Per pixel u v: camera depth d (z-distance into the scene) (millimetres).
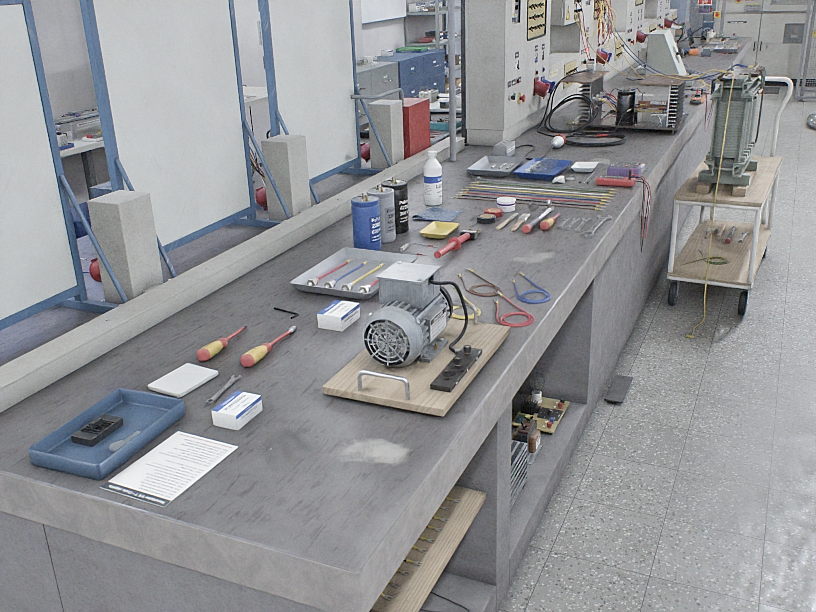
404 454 1581
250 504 1450
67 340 1986
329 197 3351
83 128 5024
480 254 2641
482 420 1767
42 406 1804
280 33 3012
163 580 1520
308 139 3279
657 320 4220
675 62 5785
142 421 1723
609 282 3357
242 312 2260
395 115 3641
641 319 4238
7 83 2001
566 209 3081
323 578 1315
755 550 2580
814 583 2439
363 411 1738
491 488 2214
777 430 3219
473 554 2321
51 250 2185
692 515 2750
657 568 2518
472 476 2226
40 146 2111
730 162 4100
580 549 2610
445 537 2056
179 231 2642
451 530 2081
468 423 1685
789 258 5002
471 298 2300
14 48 2006
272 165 2942
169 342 2093
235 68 2798
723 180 4157
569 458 3061
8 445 1659
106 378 1918
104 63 2270
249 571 1382
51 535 1614
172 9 2486
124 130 2369
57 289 2220
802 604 2363
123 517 1469
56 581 1665
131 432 1684
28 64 2048
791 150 7675
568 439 3018
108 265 2222
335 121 3455
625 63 6780
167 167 2553
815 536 2633
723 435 3198
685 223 5716
